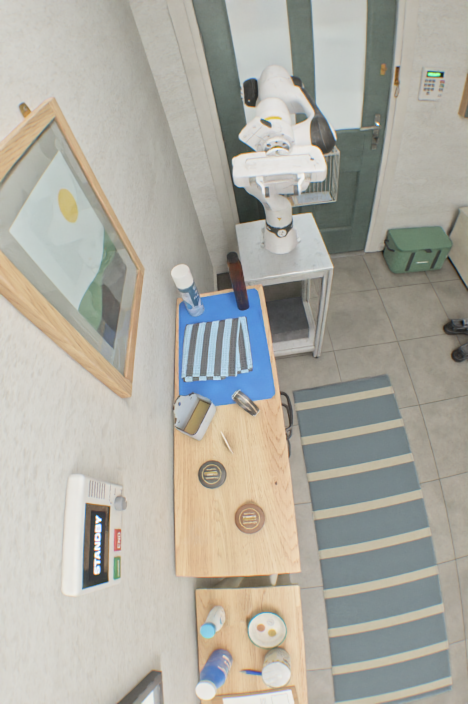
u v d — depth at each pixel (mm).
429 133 1441
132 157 859
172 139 1507
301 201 1838
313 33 1066
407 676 968
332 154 1526
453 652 968
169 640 587
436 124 1385
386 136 1486
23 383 358
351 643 1132
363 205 1948
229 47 1127
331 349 1969
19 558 283
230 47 1129
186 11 962
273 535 693
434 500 1393
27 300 349
